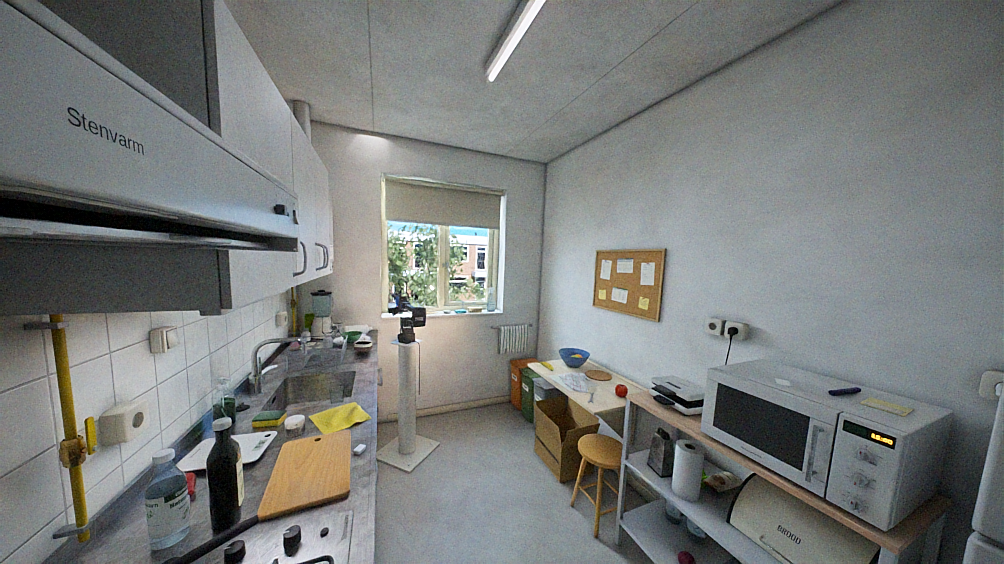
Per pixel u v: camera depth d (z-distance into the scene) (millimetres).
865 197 1080
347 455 965
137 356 816
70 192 180
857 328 1100
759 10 1178
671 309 1801
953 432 917
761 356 1378
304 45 1472
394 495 1929
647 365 1965
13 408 539
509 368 3232
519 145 2656
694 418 1349
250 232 516
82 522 621
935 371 946
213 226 409
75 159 174
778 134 1313
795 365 1265
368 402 1348
